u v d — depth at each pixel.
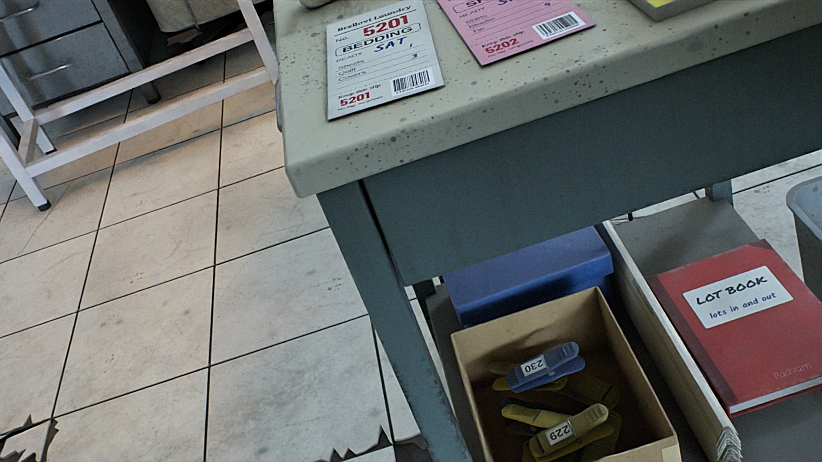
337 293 1.757
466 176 0.555
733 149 0.573
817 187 1.112
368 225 0.563
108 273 2.069
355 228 0.563
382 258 0.580
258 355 1.680
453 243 0.584
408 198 0.558
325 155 0.520
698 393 0.838
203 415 1.595
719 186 1.145
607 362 0.993
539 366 0.918
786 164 1.662
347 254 0.574
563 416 0.889
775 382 0.887
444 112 0.516
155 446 1.569
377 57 0.598
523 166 0.557
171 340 1.796
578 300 0.960
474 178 0.557
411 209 0.563
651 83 0.536
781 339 0.927
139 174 2.424
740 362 0.919
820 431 0.853
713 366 0.925
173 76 2.910
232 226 2.070
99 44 2.650
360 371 1.564
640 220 1.172
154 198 2.291
